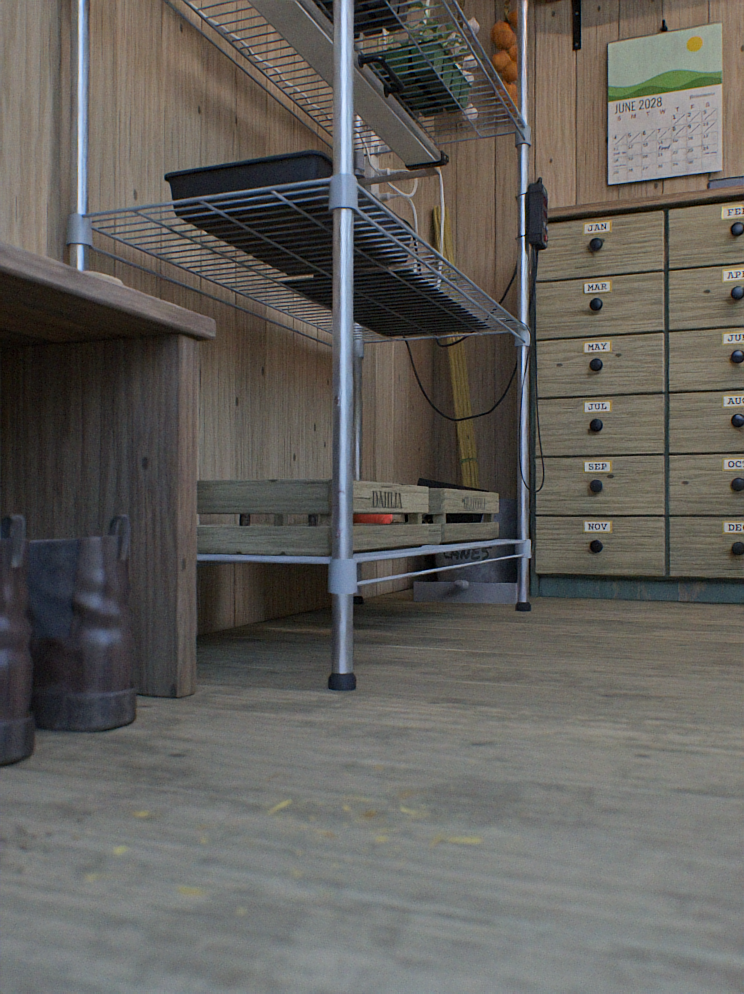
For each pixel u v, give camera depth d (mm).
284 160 1194
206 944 450
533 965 430
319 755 805
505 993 404
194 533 1074
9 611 774
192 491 1070
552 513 2314
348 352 1108
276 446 1869
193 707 1005
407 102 1923
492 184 2756
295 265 1509
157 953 441
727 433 2163
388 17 1574
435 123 2825
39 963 431
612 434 2262
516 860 560
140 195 1451
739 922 475
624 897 506
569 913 486
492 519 1953
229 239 1363
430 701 1040
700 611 2009
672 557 2206
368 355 2326
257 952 442
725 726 916
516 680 1169
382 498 1341
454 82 1865
